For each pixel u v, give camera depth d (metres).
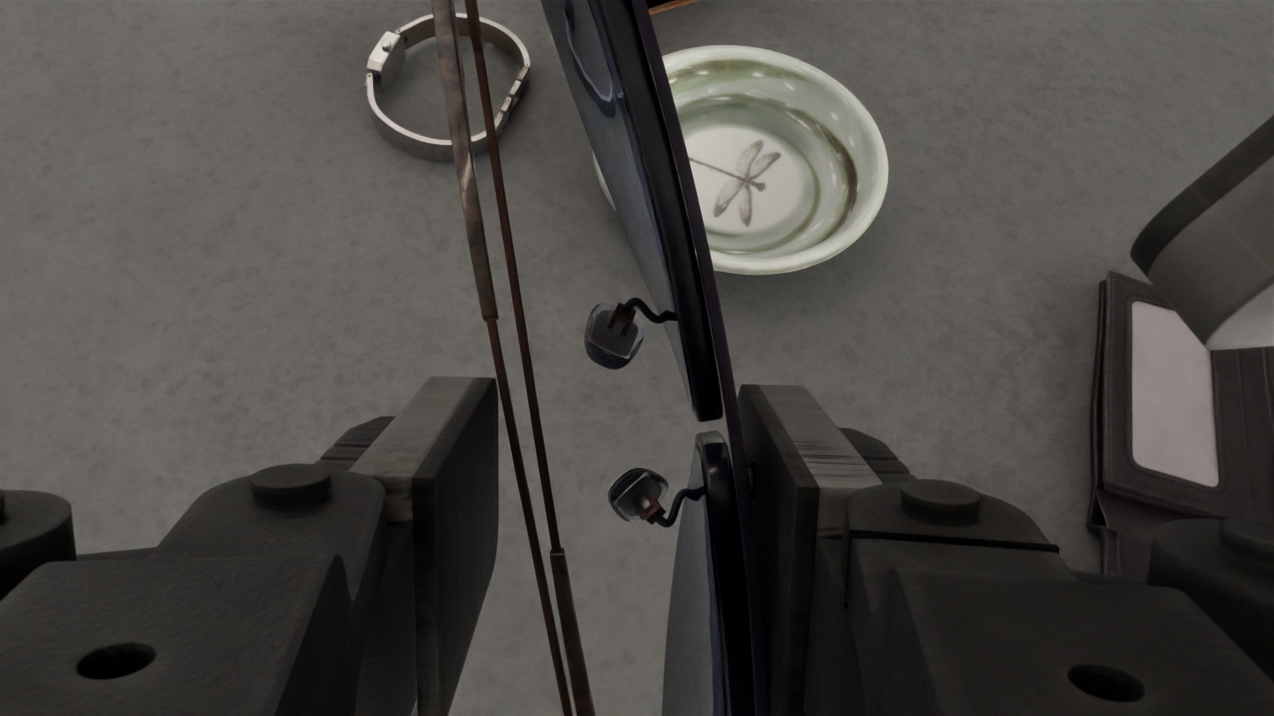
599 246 0.315
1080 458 0.286
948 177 0.339
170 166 0.321
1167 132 0.357
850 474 0.073
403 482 0.070
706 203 0.315
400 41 0.337
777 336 0.301
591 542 0.264
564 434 0.280
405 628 0.069
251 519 0.058
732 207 0.315
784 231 0.311
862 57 0.367
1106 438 0.280
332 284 0.301
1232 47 0.383
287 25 0.358
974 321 0.308
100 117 0.331
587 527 0.266
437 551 0.072
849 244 0.294
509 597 0.255
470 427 0.087
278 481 0.061
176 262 0.302
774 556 0.080
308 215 0.314
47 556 0.056
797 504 0.070
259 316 0.294
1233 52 0.382
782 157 0.327
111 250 0.303
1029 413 0.292
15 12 0.354
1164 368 0.295
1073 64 0.372
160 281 0.298
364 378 0.286
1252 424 0.286
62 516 0.058
